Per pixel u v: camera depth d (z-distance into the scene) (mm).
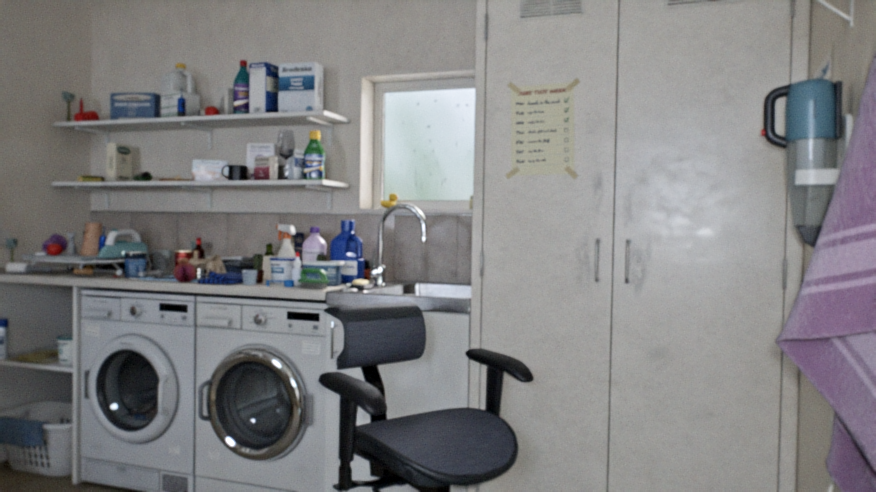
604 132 2239
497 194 2360
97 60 3749
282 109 3172
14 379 3355
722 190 2125
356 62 3239
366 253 3230
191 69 3547
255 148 3328
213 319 2757
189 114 3378
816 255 934
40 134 3478
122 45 3691
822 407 1710
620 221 2227
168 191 3610
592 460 2271
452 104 3248
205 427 2816
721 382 2137
